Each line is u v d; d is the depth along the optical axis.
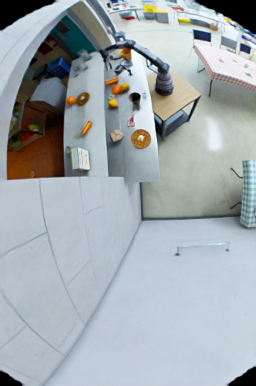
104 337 0.345
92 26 0.421
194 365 0.130
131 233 1.327
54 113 2.229
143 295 0.611
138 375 0.142
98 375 0.138
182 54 1.308
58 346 0.207
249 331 0.144
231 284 0.501
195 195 1.838
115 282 0.741
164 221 1.878
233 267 0.637
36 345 0.138
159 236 1.393
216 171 1.686
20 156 2.692
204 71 1.313
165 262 0.909
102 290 0.609
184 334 0.310
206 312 0.391
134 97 0.950
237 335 0.170
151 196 2.018
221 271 0.648
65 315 0.308
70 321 0.319
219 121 1.509
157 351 0.254
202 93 1.473
